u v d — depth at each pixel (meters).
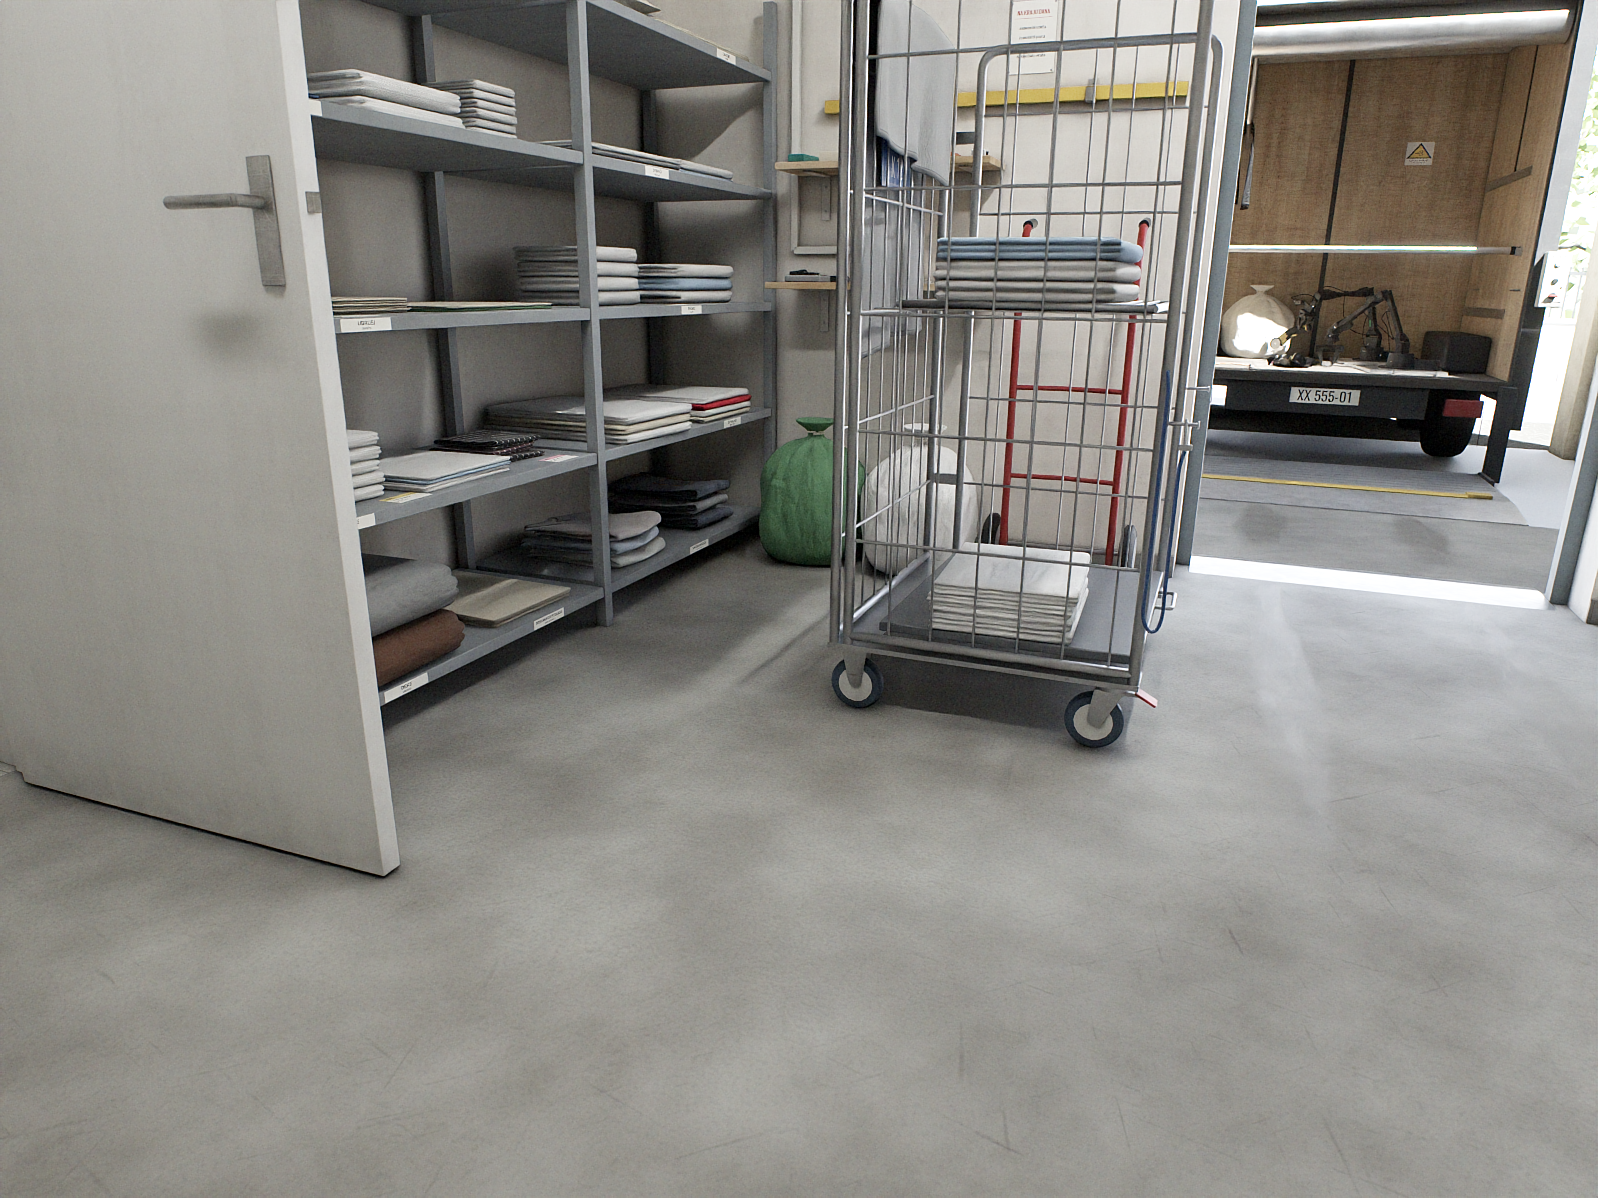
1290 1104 1.230
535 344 3.311
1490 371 5.496
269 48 1.314
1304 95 6.335
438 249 2.796
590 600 2.838
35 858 1.725
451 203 2.879
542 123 3.202
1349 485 4.880
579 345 3.536
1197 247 2.506
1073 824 1.878
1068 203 3.282
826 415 3.798
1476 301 6.010
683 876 1.704
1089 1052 1.316
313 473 1.487
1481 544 3.981
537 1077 1.266
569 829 1.846
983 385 3.547
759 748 2.176
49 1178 1.104
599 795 1.970
